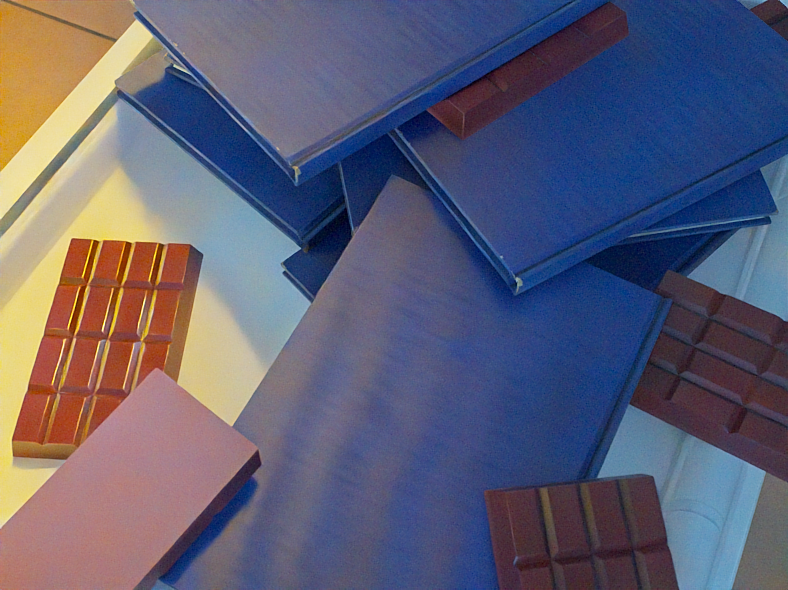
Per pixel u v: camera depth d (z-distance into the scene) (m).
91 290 0.416
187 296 0.420
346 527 0.325
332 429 0.342
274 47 0.393
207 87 0.391
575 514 0.316
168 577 0.315
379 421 0.344
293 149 0.360
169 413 0.338
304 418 0.343
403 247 0.379
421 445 0.340
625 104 0.407
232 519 0.325
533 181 0.382
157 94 0.443
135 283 0.418
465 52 0.392
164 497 0.316
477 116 0.393
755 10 0.468
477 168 0.386
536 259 0.361
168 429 0.334
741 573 0.741
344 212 0.427
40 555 0.318
